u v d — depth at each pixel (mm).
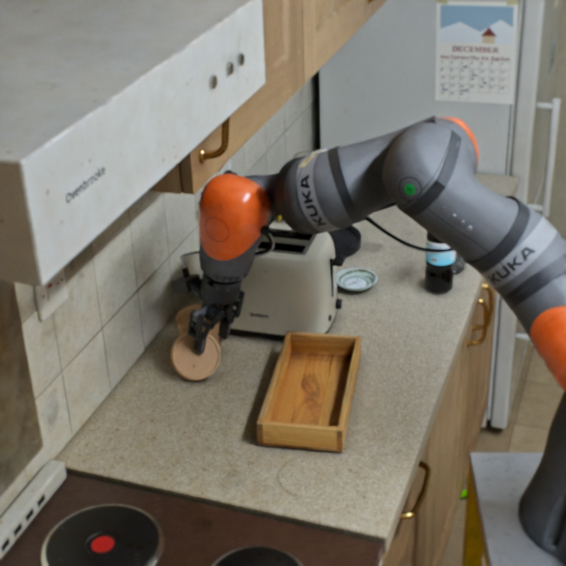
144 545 1617
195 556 1602
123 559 1592
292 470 1764
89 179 914
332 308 2146
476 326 2555
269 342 2125
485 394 3081
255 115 1636
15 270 865
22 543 1644
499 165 2832
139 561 1587
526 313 1622
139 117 991
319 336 2042
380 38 2783
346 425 1836
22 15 1214
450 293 2270
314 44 1877
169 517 1682
